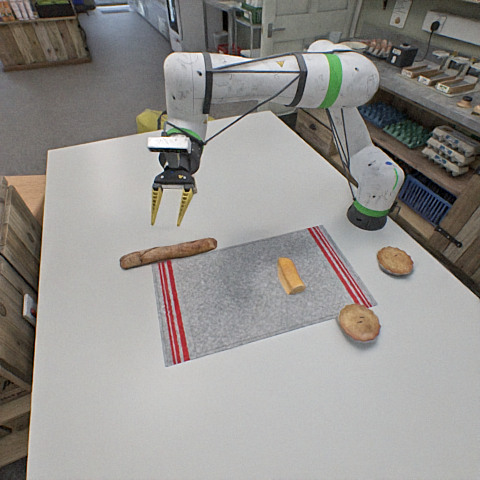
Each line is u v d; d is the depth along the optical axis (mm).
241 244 1085
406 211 2220
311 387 751
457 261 1855
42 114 3589
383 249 1025
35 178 1695
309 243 1090
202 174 1394
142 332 852
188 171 695
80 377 765
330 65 693
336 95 725
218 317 883
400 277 990
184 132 682
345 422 698
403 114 2510
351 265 1024
